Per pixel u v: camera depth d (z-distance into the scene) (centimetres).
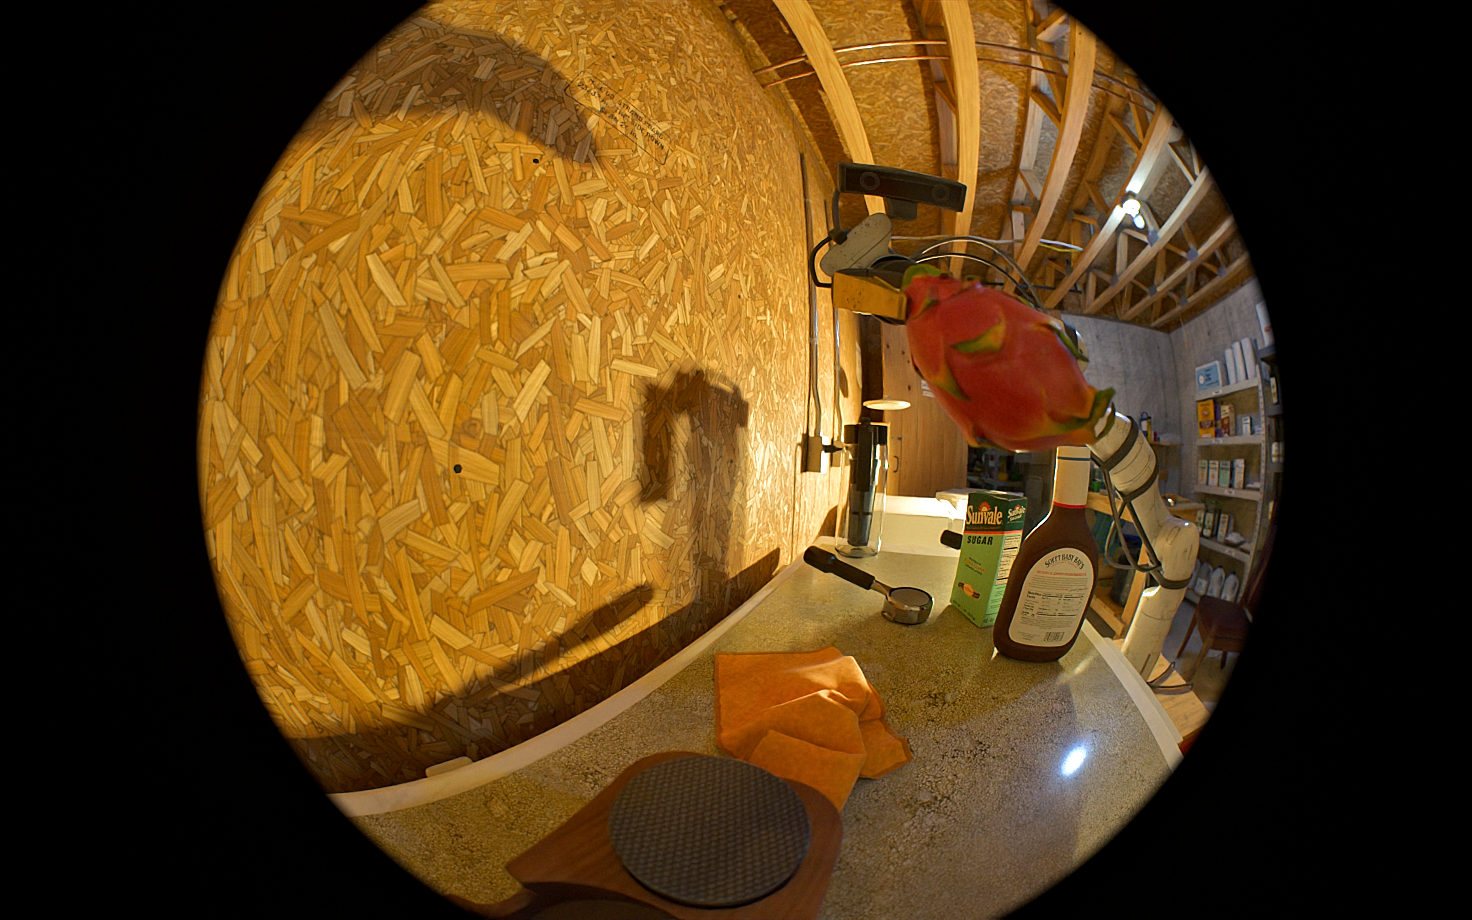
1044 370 7.9
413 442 13.7
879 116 80.6
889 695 20.1
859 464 55.0
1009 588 22.2
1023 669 17.3
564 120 17.5
